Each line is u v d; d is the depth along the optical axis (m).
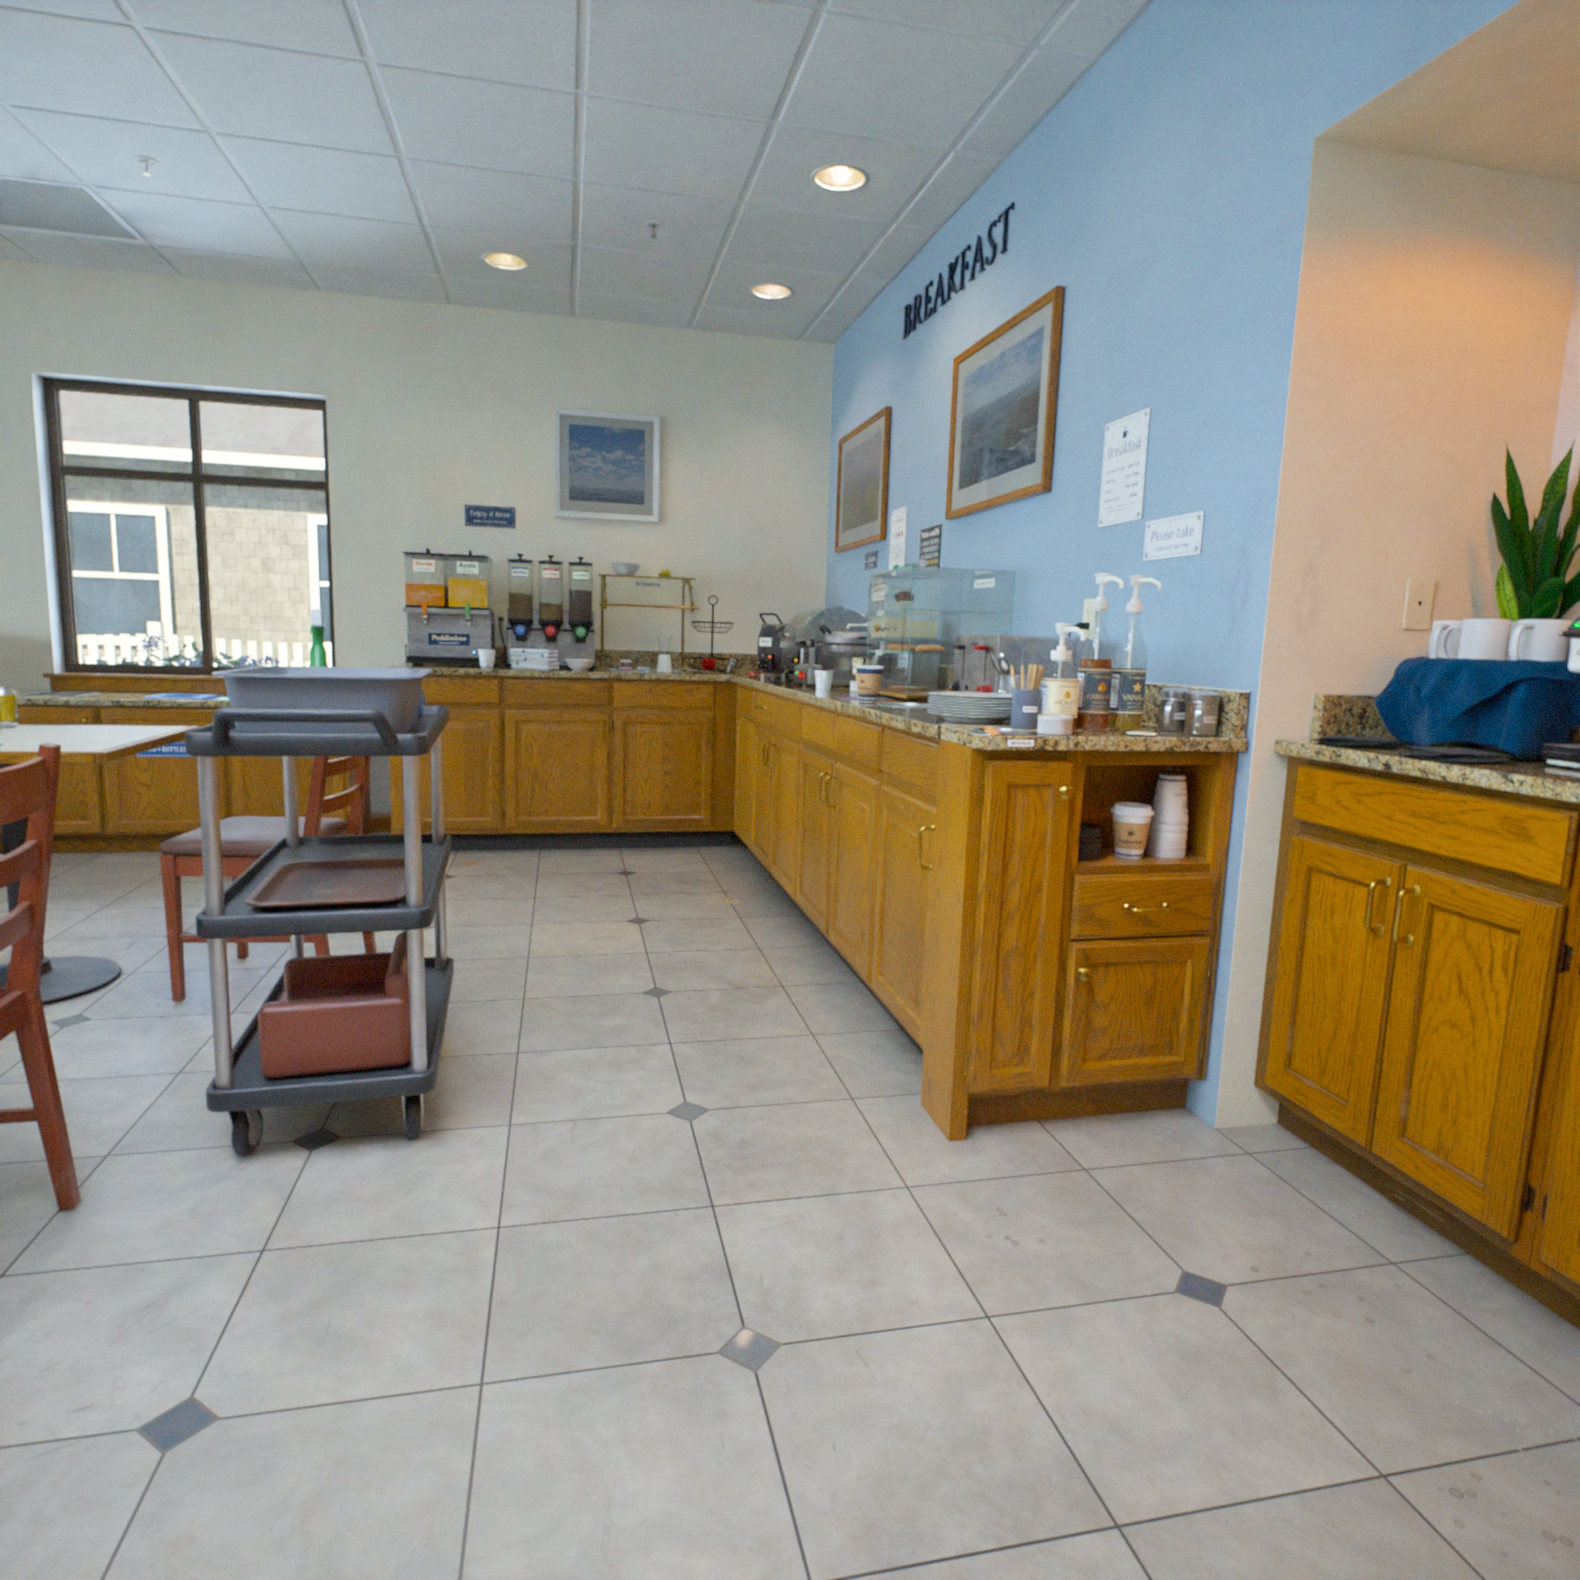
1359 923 1.994
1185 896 2.237
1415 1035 1.867
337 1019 2.070
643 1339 1.563
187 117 3.284
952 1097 2.202
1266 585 2.143
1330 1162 2.180
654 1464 1.327
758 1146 2.170
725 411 5.481
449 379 5.147
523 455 5.282
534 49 2.840
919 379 4.228
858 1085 2.485
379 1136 2.161
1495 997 1.703
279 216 4.057
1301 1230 1.918
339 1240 1.790
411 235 4.208
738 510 5.578
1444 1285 1.763
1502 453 2.219
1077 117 2.925
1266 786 2.211
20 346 4.711
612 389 5.332
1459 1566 1.215
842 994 3.125
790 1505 1.271
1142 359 2.600
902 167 3.471
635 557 5.490
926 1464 1.341
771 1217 1.904
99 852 4.697
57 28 2.812
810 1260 1.776
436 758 2.687
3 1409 1.384
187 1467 1.299
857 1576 1.177
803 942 3.653
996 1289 1.712
